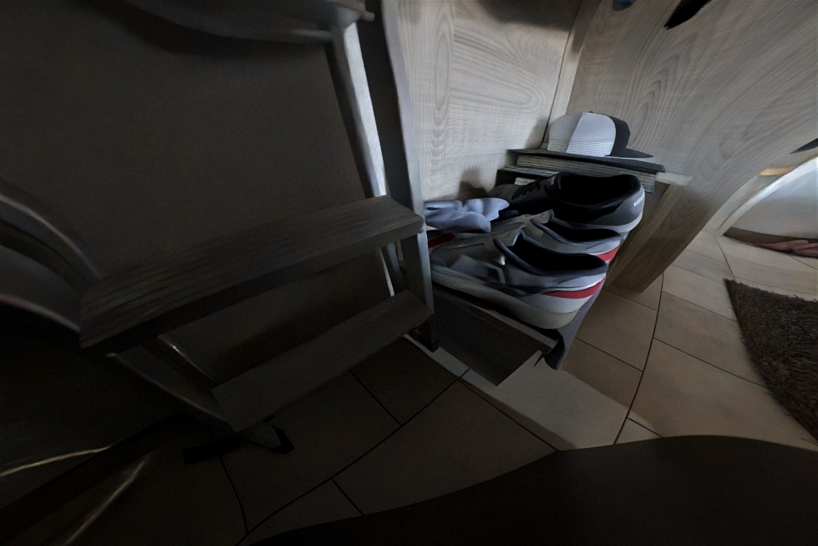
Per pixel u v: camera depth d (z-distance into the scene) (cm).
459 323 43.6
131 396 25.6
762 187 91.8
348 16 12.3
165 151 16.9
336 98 24.1
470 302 37.9
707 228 116.3
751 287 66.7
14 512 23.8
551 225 37.9
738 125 35.2
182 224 21.7
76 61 11.1
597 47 42.3
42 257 14.0
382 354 55.3
